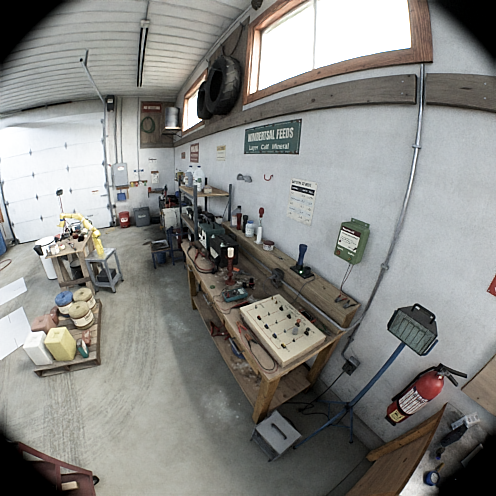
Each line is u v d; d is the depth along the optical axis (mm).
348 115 861
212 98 2068
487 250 433
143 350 1697
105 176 4252
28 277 2304
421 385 583
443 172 545
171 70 2748
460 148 455
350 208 1001
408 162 669
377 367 928
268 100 1382
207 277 1483
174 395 1332
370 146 811
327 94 891
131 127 4132
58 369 1197
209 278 1473
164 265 3261
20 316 1556
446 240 585
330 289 1118
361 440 966
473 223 474
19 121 2347
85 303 1686
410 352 749
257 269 1645
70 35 1016
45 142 2986
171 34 1631
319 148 1093
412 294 747
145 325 2007
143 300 2390
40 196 3398
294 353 845
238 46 1528
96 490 477
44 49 1007
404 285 782
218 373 1594
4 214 2897
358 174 912
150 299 2428
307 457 919
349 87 765
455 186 514
